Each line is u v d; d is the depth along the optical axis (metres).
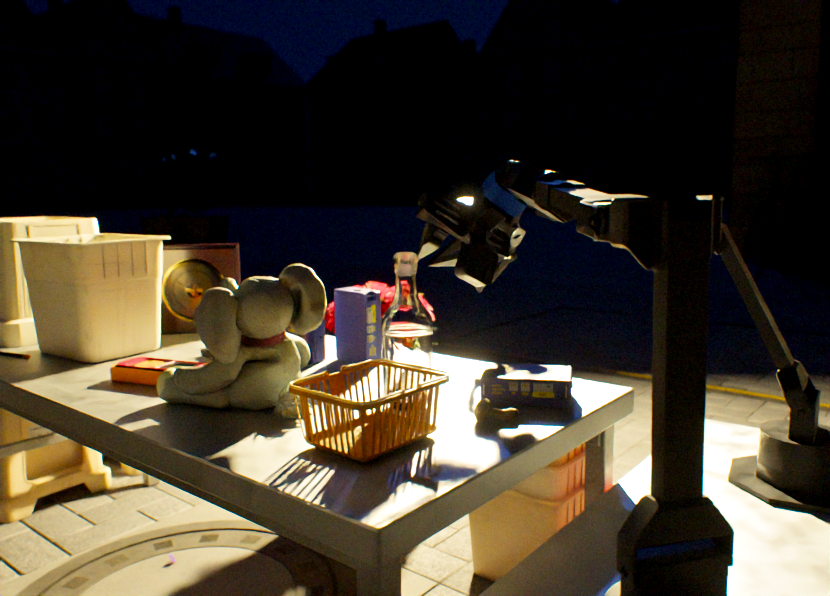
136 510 1.924
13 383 1.211
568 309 4.984
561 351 3.706
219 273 1.596
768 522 0.980
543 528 1.420
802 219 7.130
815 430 1.077
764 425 1.128
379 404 0.807
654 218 0.589
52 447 1.966
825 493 1.040
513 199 0.922
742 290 1.096
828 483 1.039
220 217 8.764
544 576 0.851
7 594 1.521
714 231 0.613
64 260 1.312
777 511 1.012
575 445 0.981
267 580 1.561
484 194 0.922
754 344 3.807
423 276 7.005
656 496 0.616
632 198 0.585
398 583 0.736
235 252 1.605
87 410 1.054
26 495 1.886
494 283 6.413
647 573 0.602
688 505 0.608
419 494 0.747
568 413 1.009
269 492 0.773
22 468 1.880
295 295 1.059
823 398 2.831
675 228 0.579
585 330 4.240
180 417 1.015
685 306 0.590
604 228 0.626
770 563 0.873
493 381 1.044
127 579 1.573
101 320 1.336
